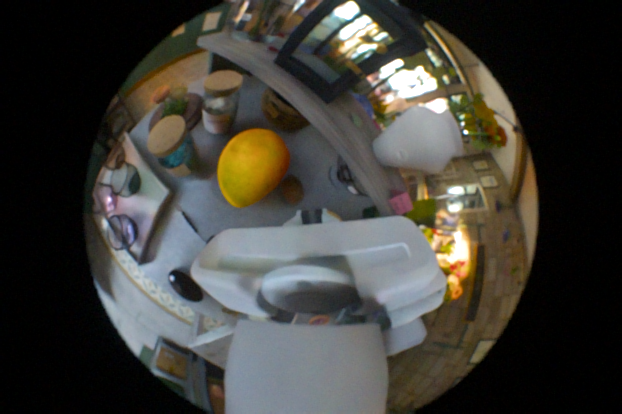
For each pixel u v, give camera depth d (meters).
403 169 1.568
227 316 0.188
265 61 0.103
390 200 0.263
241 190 0.162
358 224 0.104
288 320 0.272
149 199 0.112
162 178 0.135
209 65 0.093
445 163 0.131
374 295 0.050
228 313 0.188
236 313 0.200
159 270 0.116
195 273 0.056
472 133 0.068
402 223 0.095
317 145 0.359
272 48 0.096
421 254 0.062
